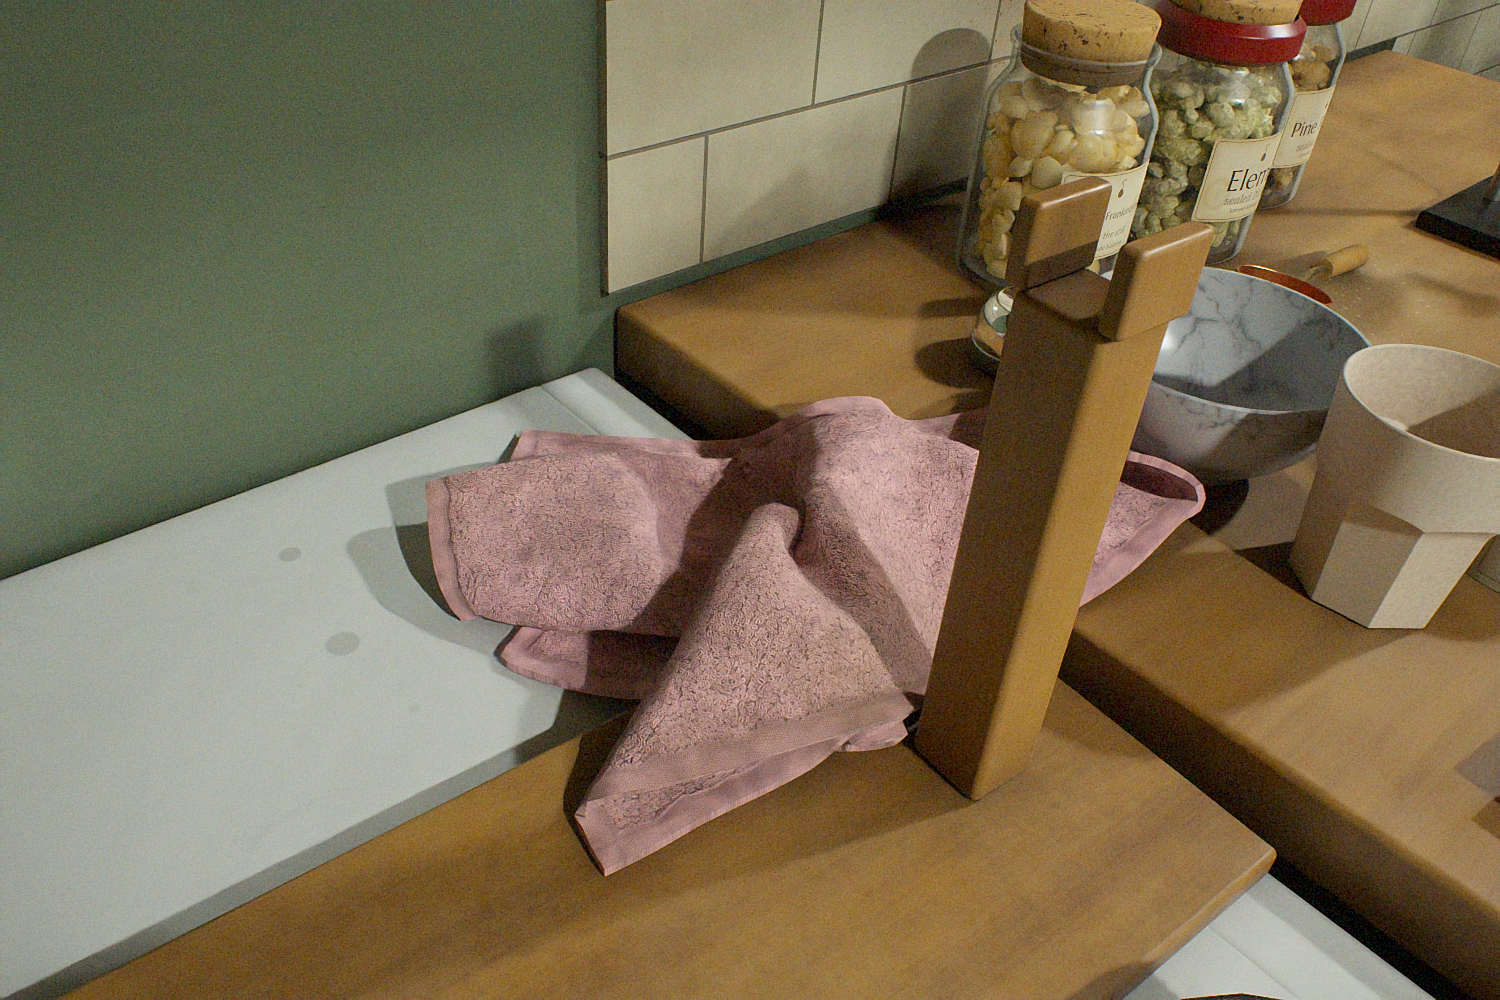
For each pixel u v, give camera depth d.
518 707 0.457
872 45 0.667
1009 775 0.421
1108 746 0.441
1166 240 0.291
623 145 0.588
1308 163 0.878
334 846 0.403
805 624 0.419
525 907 0.374
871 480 0.485
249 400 0.533
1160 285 0.296
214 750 0.432
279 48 0.465
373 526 0.535
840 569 0.450
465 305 0.584
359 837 0.406
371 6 0.480
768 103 0.637
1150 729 0.458
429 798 0.421
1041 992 0.362
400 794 0.421
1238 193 0.699
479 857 0.387
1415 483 0.429
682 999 0.353
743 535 0.444
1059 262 0.322
